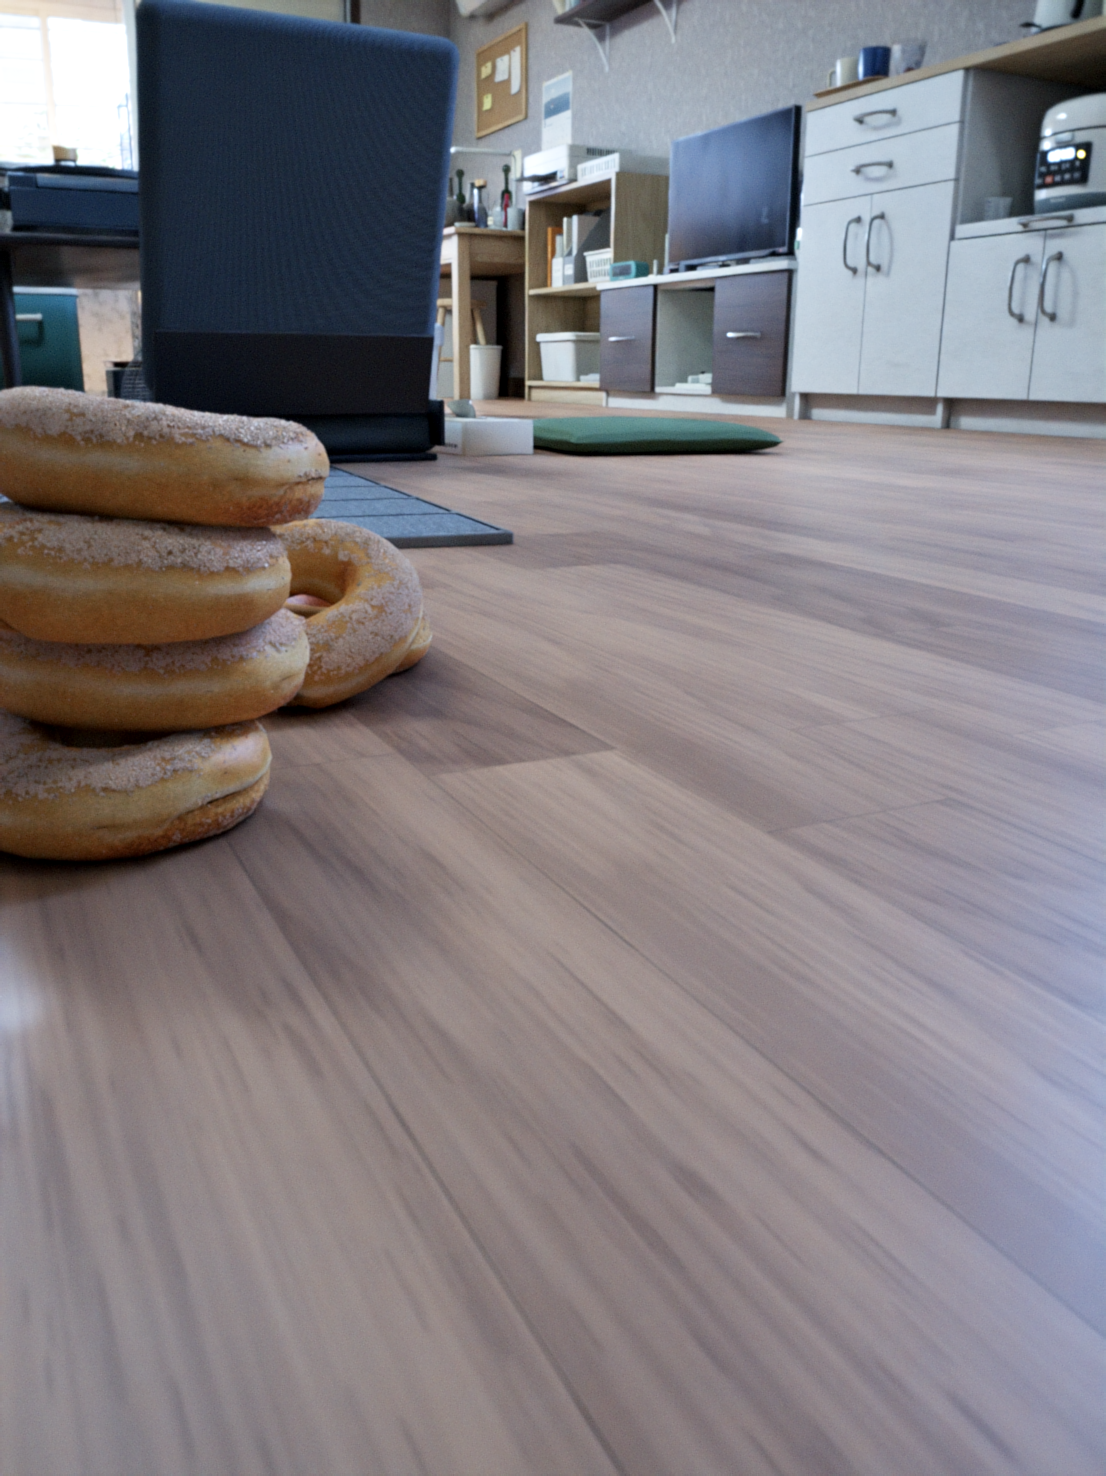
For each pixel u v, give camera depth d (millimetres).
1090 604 685
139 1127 203
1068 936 276
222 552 302
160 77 1358
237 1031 233
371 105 1482
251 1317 162
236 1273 170
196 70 1372
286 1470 139
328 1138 201
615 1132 203
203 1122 205
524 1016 240
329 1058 224
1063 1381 153
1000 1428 146
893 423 3245
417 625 470
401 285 1616
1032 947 271
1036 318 2723
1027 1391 151
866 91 3106
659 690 488
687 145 4229
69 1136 200
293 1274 170
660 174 4657
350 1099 212
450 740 419
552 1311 164
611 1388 151
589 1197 187
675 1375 154
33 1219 180
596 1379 153
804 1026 237
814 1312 164
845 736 428
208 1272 170
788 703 471
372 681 458
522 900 293
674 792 369
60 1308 163
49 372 3009
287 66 1415
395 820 344
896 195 3063
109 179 1934
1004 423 2903
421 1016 240
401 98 1495
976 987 253
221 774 320
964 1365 155
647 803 360
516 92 5891
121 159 7365
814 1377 153
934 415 3107
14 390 308
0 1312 162
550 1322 162
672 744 417
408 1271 171
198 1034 232
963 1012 243
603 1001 246
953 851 325
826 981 255
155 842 312
